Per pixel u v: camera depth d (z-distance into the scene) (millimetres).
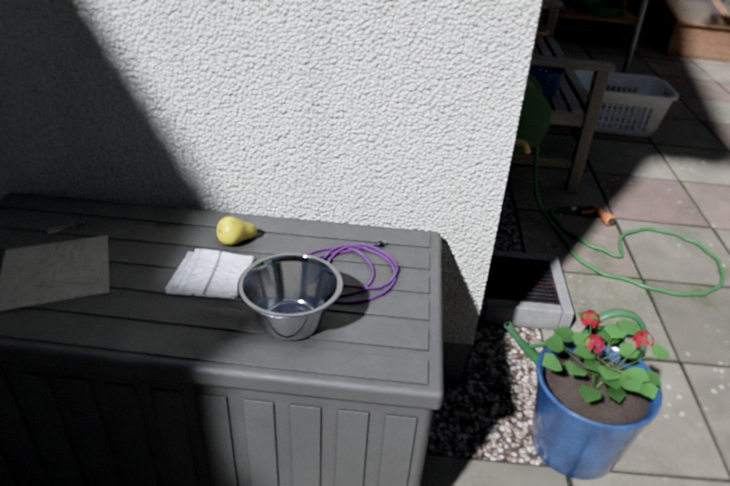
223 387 1146
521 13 1247
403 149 1442
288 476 1284
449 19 1267
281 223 1507
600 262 2438
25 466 1357
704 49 5024
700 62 4988
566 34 5453
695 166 3256
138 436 1250
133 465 1310
